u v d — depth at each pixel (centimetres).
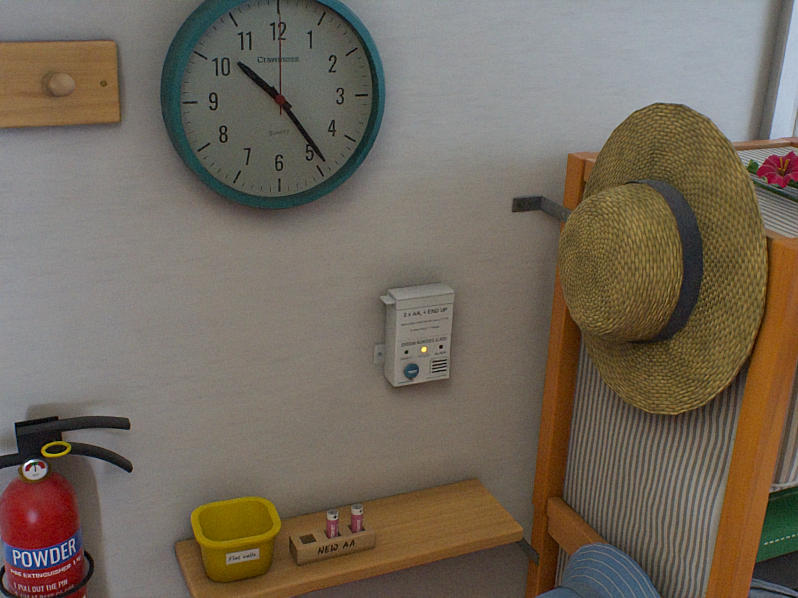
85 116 97.5
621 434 119.6
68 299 105.3
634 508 119.0
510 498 141.8
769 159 100.1
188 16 99.8
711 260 95.4
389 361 122.5
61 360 107.4
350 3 106.1
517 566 147.3
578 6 117.5
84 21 96.0
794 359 92.7
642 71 124.5
